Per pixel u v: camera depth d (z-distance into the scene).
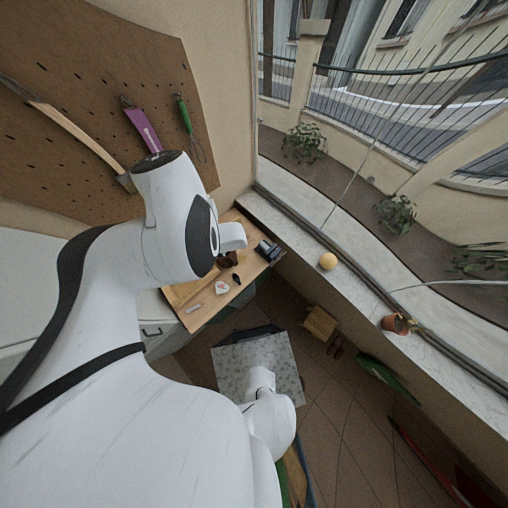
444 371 0.596
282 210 1.014
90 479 0.074
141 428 0.083
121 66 0.297
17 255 0.317
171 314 0.734
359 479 1.007
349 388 1.206
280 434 0.299
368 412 1.135
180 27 0.328
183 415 0.088
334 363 1.333
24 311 0.263
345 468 1.014
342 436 1.066
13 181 0.312
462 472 1.080
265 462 0.235
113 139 0.343
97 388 0.093
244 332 1.300
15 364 0.250
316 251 0.887
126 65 0.300
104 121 0.318
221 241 0.319
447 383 0.579
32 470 0.077
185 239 0.135
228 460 0.081
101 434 0.082
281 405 0.340
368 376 1.255
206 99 0.443
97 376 0.095
